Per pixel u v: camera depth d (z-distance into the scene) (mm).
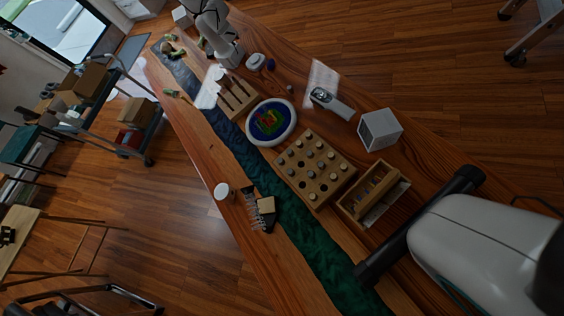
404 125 833
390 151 810
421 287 628
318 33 2291
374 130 748
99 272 1956
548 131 1315
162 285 1712
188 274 1680
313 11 2460
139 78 3084
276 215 836
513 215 357
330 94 929
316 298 699
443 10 1906
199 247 1742
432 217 474
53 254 2230
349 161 845
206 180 1028
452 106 1554
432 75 1697
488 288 313
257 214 782
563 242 155
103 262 1986
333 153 796
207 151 1099
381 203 728
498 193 658
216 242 1712
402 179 743
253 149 1013
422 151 775
